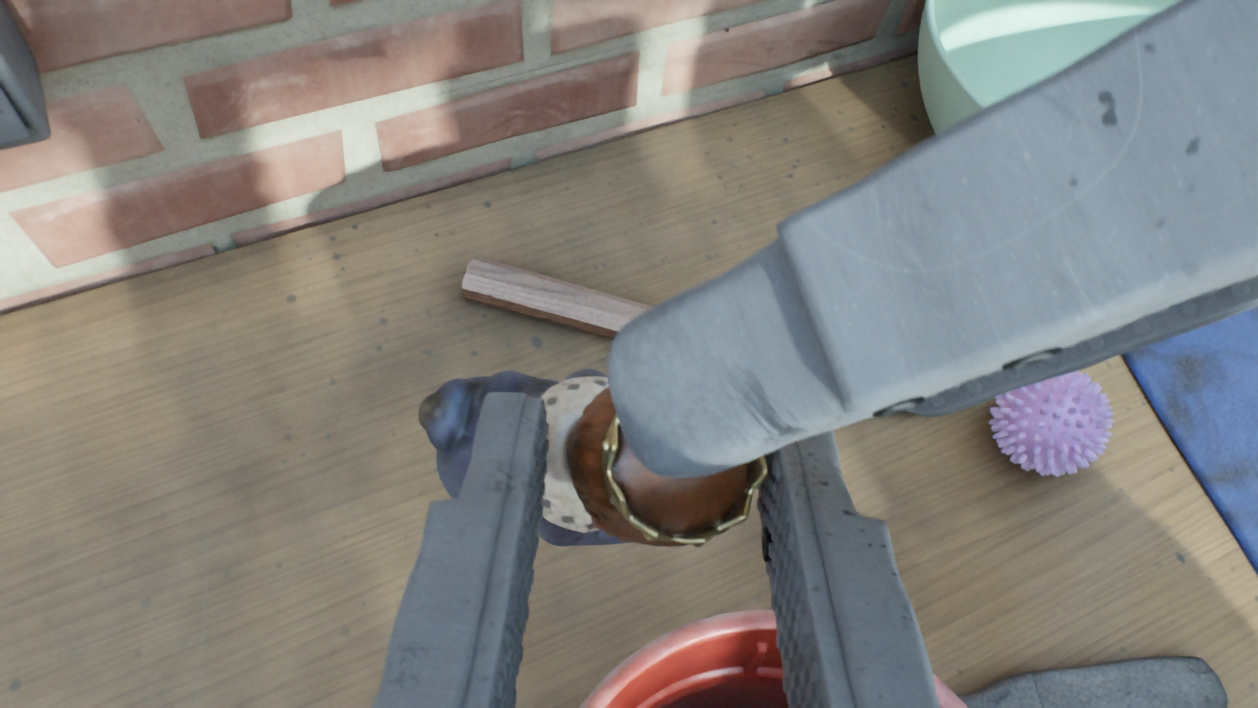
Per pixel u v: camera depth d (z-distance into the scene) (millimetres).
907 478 529
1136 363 584
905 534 511
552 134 627
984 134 95
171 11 436
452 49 528
